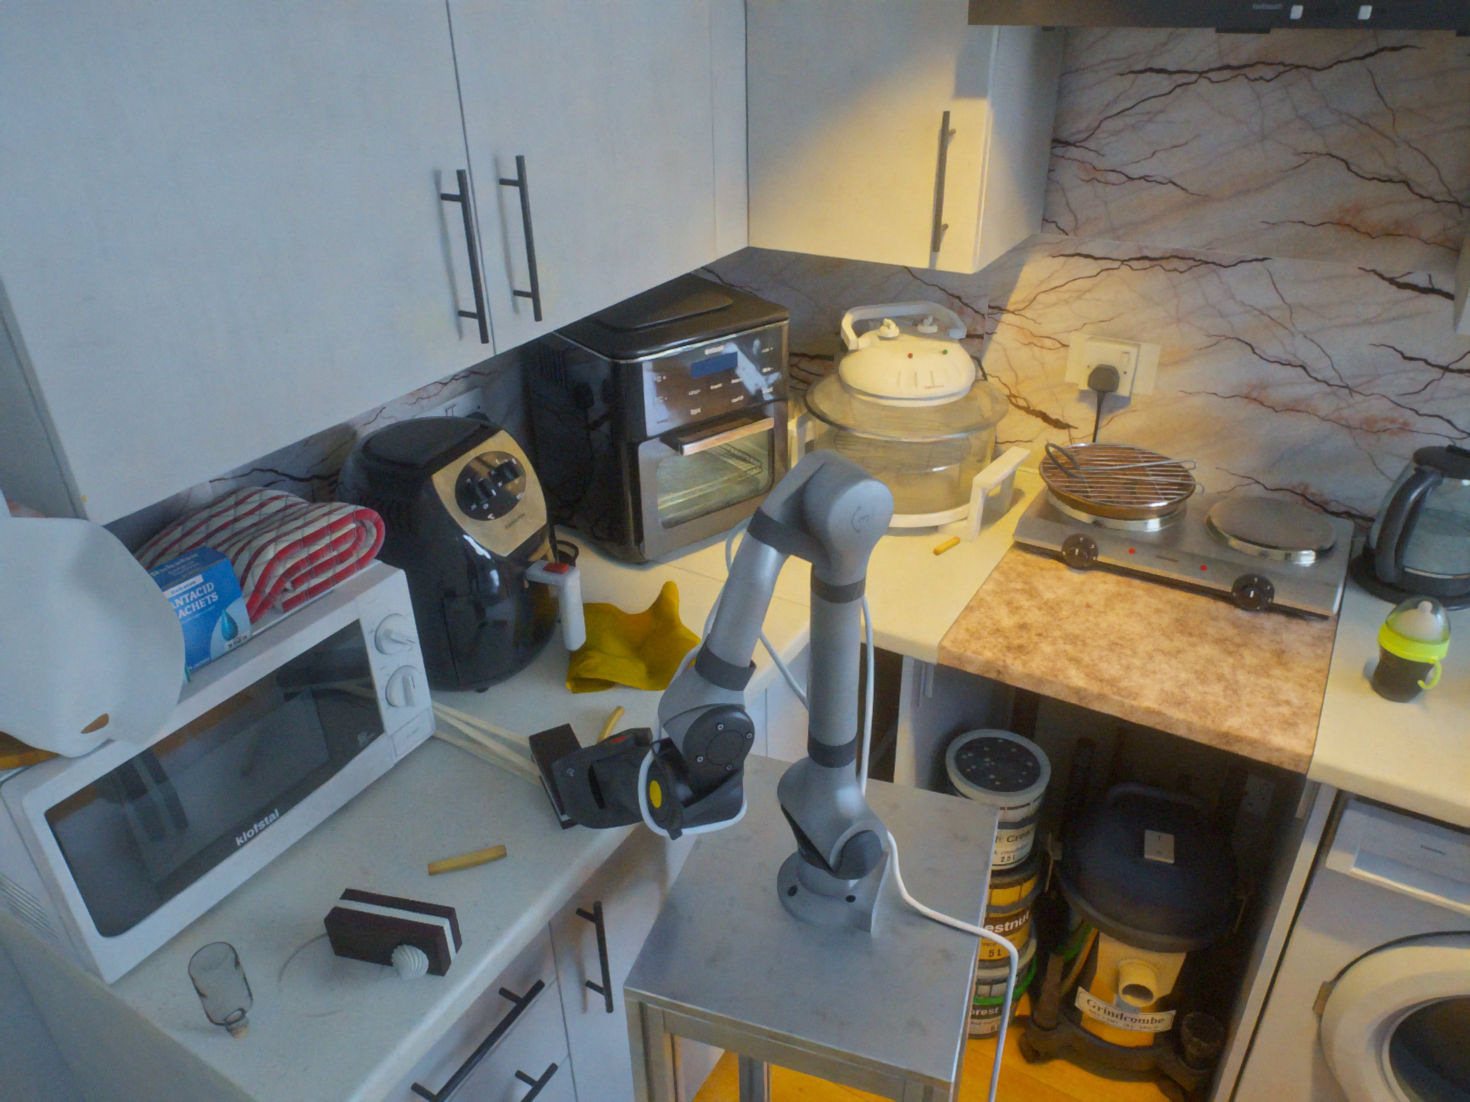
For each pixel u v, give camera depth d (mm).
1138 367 1793
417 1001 1001
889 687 1977
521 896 1110
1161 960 1697
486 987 1052
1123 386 1787
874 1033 948
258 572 1089
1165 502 1624
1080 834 1776
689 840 1461
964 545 1740
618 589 1642
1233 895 1708
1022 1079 1892
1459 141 1437
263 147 943
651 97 1400
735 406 1643
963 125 1449
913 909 1069
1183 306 1713
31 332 815
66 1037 1299
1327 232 1564
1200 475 1818
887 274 1956
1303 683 1402
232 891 1124
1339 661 1440
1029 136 1606
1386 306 1566
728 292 1736
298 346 1025
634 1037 1030
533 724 1358
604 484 1643
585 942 1277
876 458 1973
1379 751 1279
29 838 922
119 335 874
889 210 1557
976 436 2006
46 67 780
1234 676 1418
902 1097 942
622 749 1052
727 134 1579
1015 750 1785
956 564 1687
